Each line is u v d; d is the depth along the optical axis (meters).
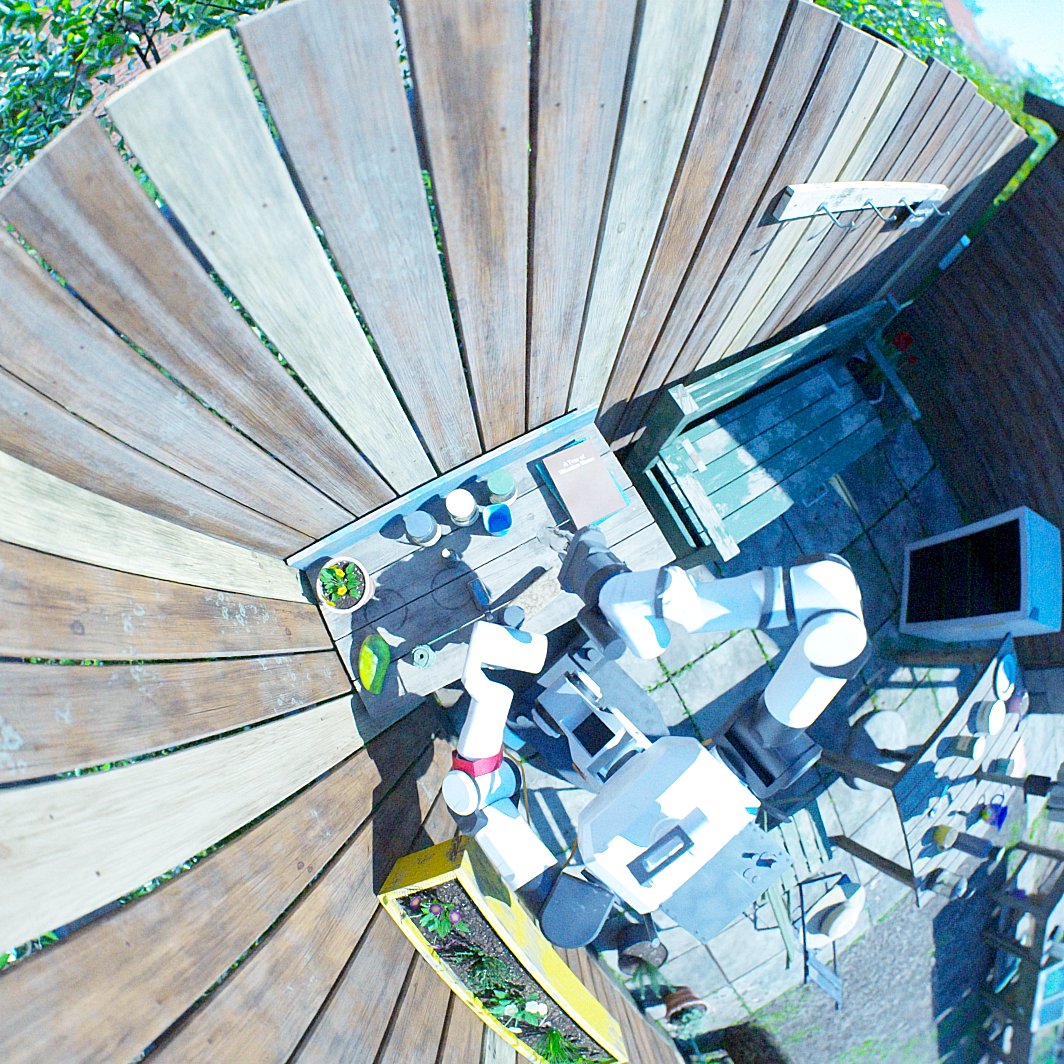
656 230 0.592
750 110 0.399
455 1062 0.338
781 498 1.473
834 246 0.865
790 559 1.876
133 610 0.441
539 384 0.906
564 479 1.078
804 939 0.925
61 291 0.219
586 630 0.610
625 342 0.911
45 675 0.254
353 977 0.374
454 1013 0.460
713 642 1.792
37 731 0.211
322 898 0.457
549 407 1.039
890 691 1.704
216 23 0.377
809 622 0.419
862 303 1.465
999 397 1.429
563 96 0.319
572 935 0.467
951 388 1.742
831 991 0.705
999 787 0.890
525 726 1.520
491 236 0.475
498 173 0.389
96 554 0.407
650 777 0.592
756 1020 1.186
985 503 1.765
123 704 0.350
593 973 1.181
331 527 1.017
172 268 0.290
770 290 0.975
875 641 1.771
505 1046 0.457
